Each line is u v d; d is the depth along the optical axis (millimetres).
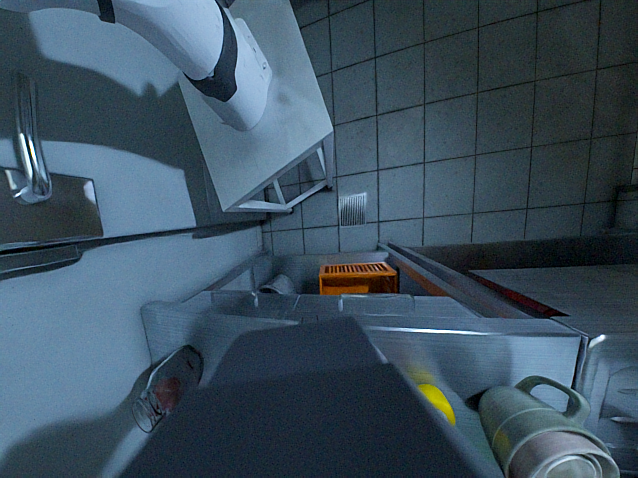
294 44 337
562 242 666
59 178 261
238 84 294
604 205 738
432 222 963
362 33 929
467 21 796
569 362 206
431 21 837
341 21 949
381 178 1006
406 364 267
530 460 162
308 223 1169
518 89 778
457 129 871
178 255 576
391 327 269
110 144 348
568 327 218
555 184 784
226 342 369
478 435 250
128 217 379
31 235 230
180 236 587
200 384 415
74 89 292
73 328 320
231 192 424
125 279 418
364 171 1027
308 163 1113
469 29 799
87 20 309
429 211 959
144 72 421
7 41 217
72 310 321
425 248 820
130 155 387
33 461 254
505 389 216
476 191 884
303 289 994
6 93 218
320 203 1127
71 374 312
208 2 203
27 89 204
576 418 160
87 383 334
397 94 925
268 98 367
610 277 316
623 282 292
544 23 715
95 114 323
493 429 200
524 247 707
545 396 218
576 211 773
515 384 227
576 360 204
